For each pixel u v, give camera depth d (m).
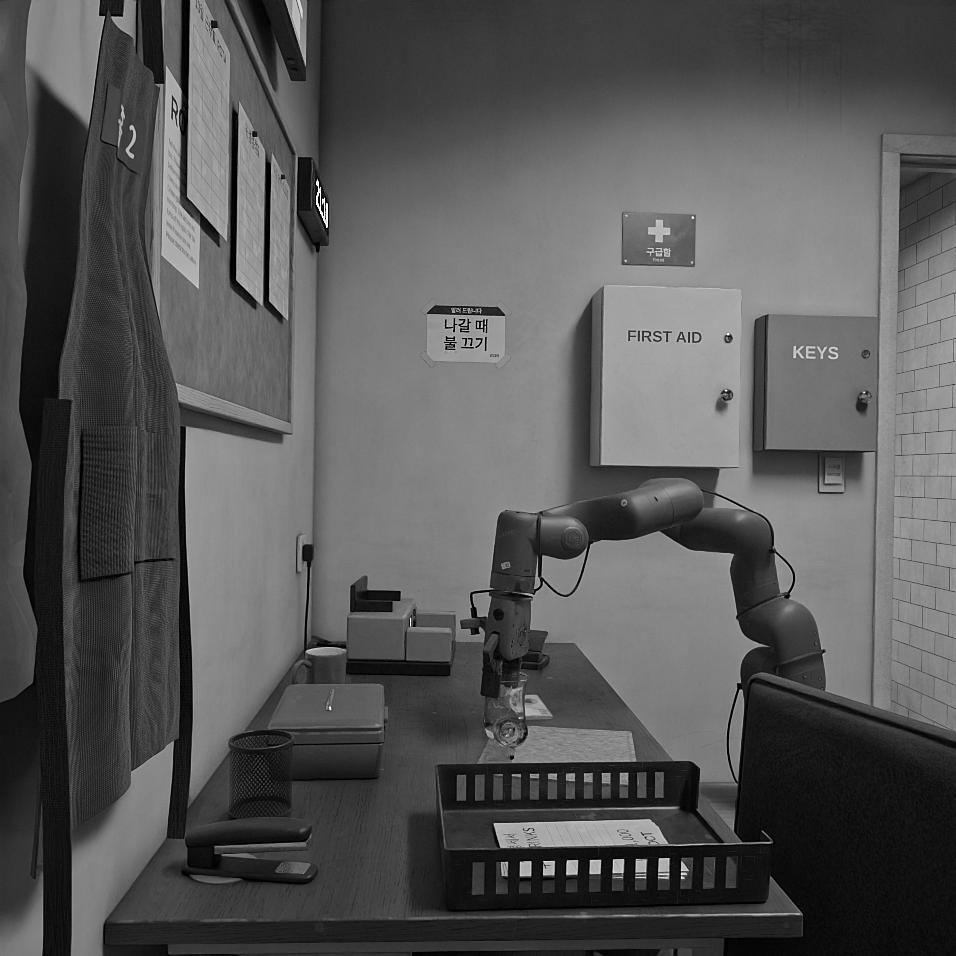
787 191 2.334
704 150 2.322
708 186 2.323
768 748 1.163
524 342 2.298
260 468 1.561
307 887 0.908
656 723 2.319
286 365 1.731
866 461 2.347
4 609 0.421
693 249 2.318
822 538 2.341
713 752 2.327
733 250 2.327
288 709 1.290
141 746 0.763
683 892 0.881
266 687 1.653
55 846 0.568
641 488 1.534
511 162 2.296
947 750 0.930
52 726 0.567
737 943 1.188
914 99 2.352
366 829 1.058
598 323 2.212
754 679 1.218
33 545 0.675
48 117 0.689
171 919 0.839
